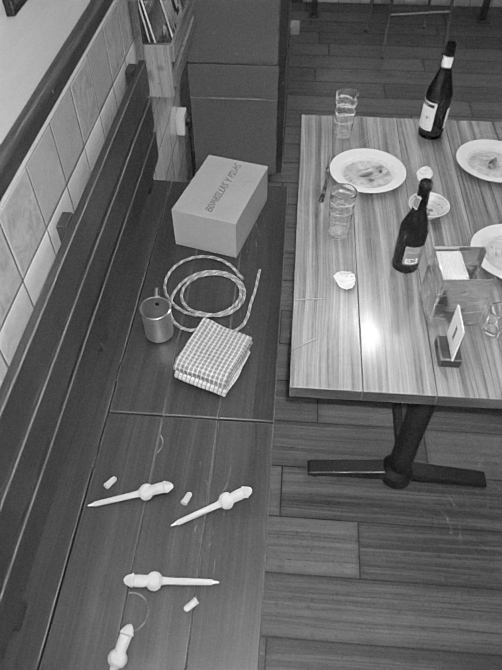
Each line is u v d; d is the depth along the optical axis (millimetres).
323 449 1905
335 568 1664
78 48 1279
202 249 1827
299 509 1775
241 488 1294
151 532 1259
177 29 1856
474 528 1737
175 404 1466
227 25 2281
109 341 1596
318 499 1796
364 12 4074
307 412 1995
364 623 1571
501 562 1673
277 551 1695
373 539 1716
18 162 1034
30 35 1092
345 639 1547
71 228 1255
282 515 1763
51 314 1145
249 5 2220
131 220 1687
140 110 1717
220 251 1808
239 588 1185
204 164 1897
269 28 2278
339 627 1565
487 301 1188
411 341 1217
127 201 1635
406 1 4138
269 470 1351
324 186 1545
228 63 2394
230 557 1224
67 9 1258
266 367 1539
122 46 1666
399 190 1545
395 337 1224
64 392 1265
